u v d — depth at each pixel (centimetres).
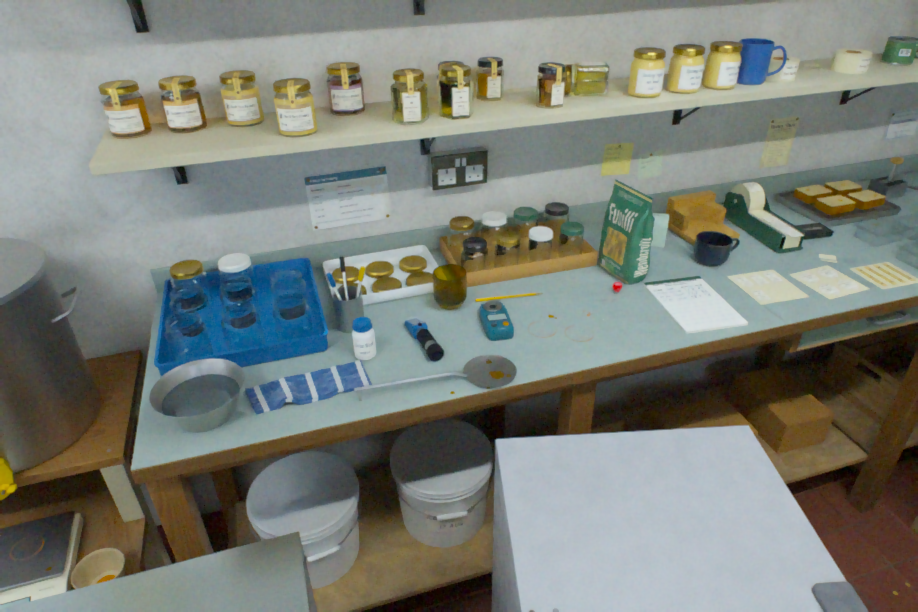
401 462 169.8
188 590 93.9
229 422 116.4
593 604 90.6
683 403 223.2
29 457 127.6
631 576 94.2
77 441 135.3
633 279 154.1
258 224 156.0
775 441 202.3
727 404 204.5
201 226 151.9
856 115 196.8
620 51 161.8
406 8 141.0
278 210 155.7
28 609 91.7
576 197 180.5
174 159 119.9
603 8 154.7
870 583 186.4
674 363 142.0
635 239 148.2
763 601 90.6
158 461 108.6
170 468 108.9
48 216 140.3
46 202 138.7
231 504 189.1
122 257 149.9
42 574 125.5
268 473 167.1
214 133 130.4
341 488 162.6
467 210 171.8
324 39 139.2
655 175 184.4
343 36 140.0
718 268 161.7
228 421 116.6
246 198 151.7
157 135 129.8
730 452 114.7
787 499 105.7
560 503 105.6
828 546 197.1
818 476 220.6
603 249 159.2
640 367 132.6
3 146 130.8
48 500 146.2
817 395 225.9
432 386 124.2
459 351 133.7
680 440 117.4
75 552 132.4
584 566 95.7
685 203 177.3
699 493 107.0
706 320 140.9
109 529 139.2
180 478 116.2
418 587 165.1
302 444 115.2
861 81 160.5
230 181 148.5
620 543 99.0
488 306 143.2
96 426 139.1
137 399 158.3
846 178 206.7
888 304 147.8
